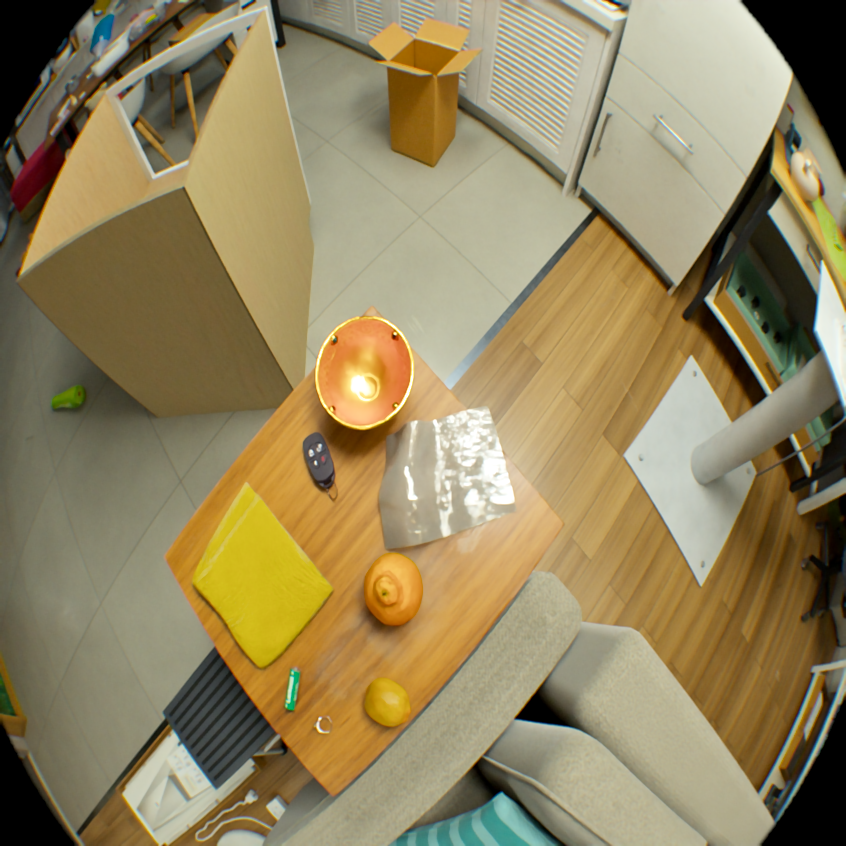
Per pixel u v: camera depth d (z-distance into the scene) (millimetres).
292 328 1249
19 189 1446
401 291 1476
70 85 1032
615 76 1011
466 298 1469
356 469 560
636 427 1358
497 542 537
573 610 676
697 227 1145
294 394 585
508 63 1299
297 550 510
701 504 1275
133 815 957
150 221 580
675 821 382
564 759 440
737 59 528
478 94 1540
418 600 473
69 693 1076
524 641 666
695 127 884
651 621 1198
